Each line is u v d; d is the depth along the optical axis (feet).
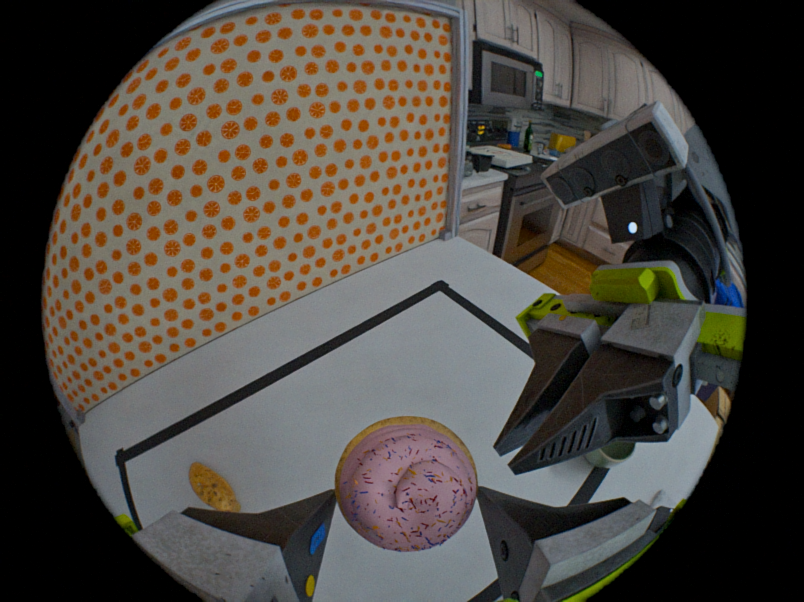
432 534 0.249
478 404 1.434
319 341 1.817
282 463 1.205
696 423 1.011
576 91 5.843
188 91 0.926
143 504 0.853
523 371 1.571
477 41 3.607
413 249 2.638
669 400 0.195
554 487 1.038
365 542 0.931
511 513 0.228
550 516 0.197
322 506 0.282
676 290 0.250
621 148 0.265
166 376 1.570
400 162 2.035
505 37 3.843
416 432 0.352
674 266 0.252
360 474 0.300
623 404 0.269
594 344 0.357
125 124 0.761
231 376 1.600
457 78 1.803
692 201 0.306
